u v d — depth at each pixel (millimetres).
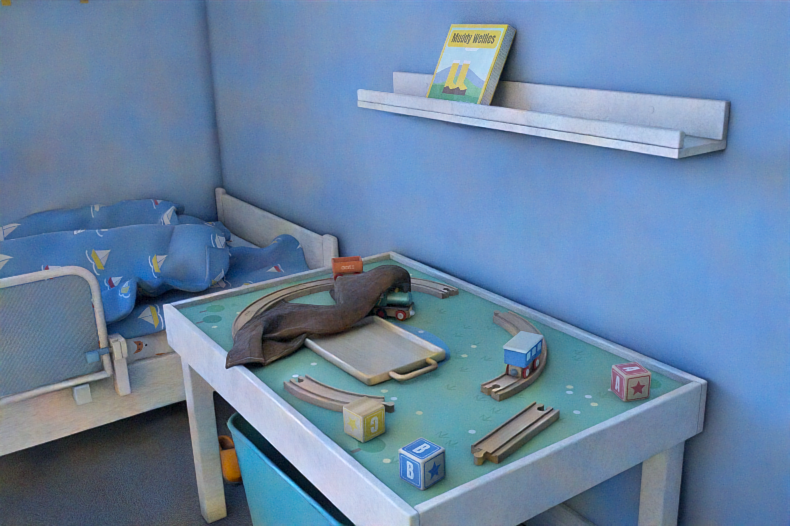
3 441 1608
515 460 962
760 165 1002
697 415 1122
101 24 2232
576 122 1112
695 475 1191
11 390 1565
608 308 1268
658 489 1159
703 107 1039
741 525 1139
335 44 1800
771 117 977
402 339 1303
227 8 2250
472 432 1028
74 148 2272
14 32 2114
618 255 1228
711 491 1172
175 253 1872
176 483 1728
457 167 1519
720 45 1014
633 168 1170
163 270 1847
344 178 1891
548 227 1345
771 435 1068
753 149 1006
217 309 1477
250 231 2351
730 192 1045
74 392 1636
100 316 1622
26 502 1680
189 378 1486
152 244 1865
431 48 1511
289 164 2123
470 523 903
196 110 2446
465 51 1367
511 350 1134
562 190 1300
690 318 1140
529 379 1145
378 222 1803
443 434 1025
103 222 2168
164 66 2359
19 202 2225
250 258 1965
